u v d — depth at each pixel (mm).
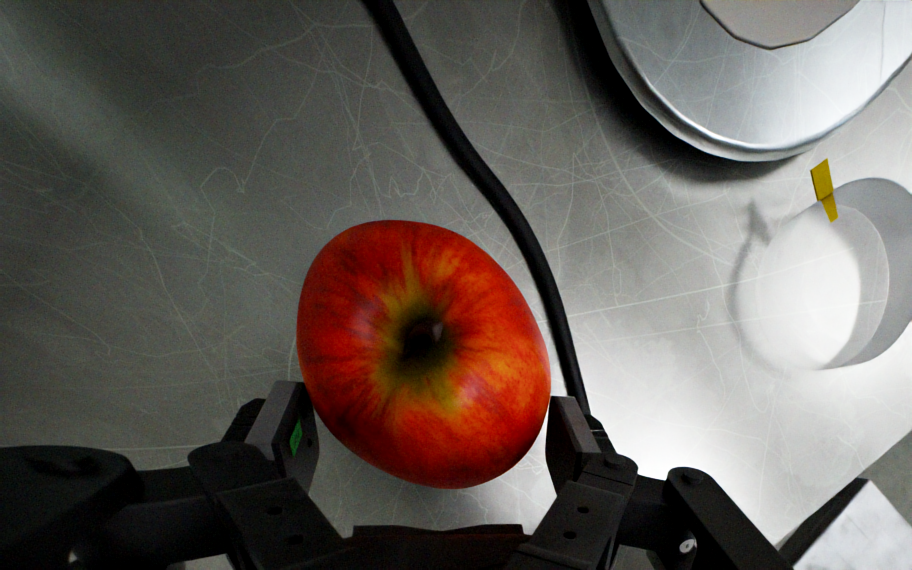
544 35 208
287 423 120
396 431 126
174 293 202
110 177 195
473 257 127
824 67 211
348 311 121
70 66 192
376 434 128
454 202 212
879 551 518
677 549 135
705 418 258
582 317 234
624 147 221
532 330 137
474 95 206
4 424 206
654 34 196
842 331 261
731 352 252
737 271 243
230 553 112
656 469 259
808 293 253
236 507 86
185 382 209
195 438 214
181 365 208
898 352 271
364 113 201
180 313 204
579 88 213
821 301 255
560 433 148
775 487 275
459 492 241
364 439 131
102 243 198
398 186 207
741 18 200
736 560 105
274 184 201
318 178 202
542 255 218
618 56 198
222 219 200
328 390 126
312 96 198
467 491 242
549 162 216
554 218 221
